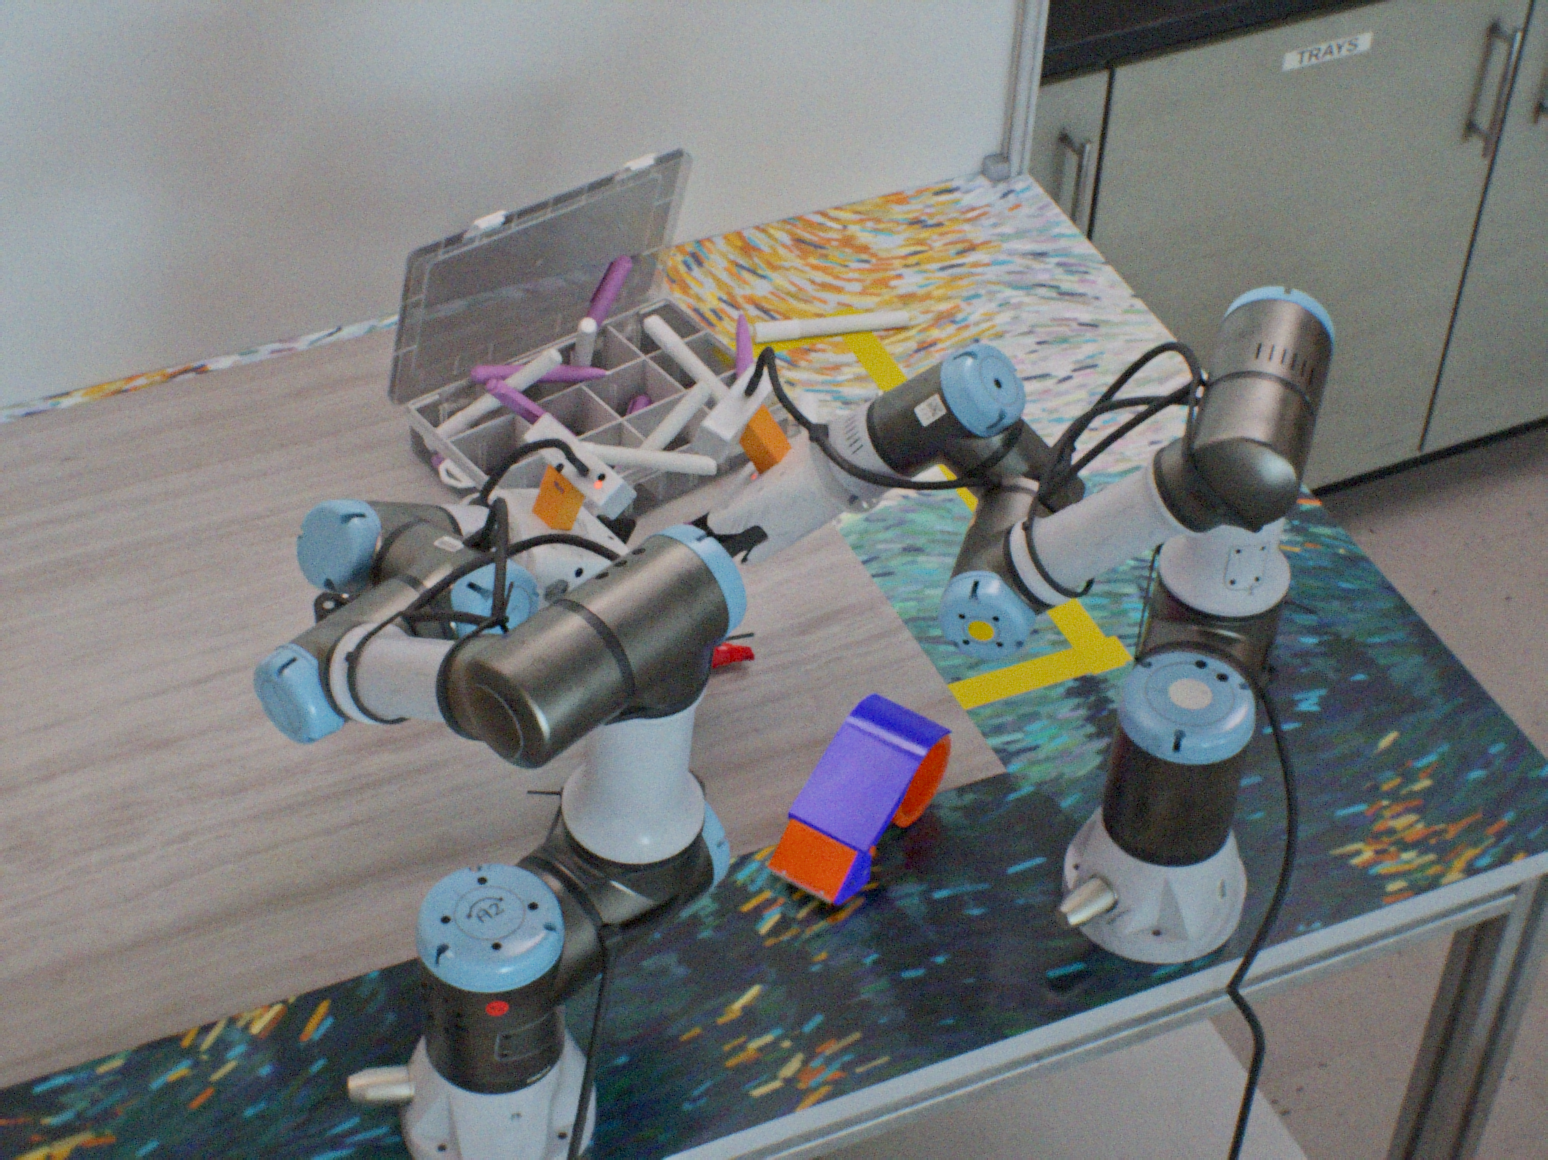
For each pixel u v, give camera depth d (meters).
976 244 2.665
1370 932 2.107
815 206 2.690
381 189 2.472
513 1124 1.863
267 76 2.352
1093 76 2.991
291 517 2.364
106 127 2.321
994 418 1.981
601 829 1.823
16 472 2.395
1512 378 3.642
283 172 2.419
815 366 2.528
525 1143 1.871
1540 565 3.699
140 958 2.025
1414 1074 2.398
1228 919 2.049
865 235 2.670
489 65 2.436
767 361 2.070
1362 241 3.346
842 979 2.030
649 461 2.326
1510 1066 3.113
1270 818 2.153
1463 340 3.548
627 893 1.845
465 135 2.472
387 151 2.449
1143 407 2.500
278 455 2.420
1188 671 1.972
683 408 2.335
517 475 2.340
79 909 2.056
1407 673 2.270
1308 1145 3.030
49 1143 1.911
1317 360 1.883
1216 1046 2.824
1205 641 2.006
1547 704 3.516
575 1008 2.005
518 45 2.435
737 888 2.089
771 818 2.138
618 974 2.028
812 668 2.254
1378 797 2.172
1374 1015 3.158
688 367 2.422
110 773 2.152
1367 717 2.233
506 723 1.643
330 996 2.007
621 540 2.167
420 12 2.373
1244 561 1.986
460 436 2.358
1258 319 1.893
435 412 2.467
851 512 2.076
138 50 2.288
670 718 1.743
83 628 2.263
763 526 2.087
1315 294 3.370
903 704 2.228
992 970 2.040
